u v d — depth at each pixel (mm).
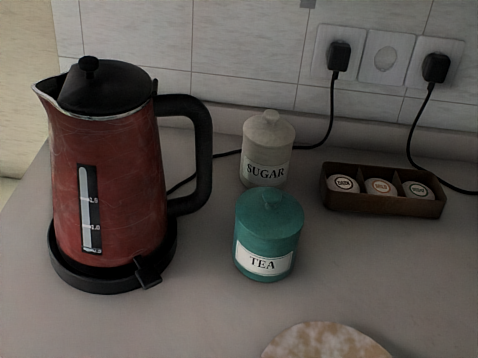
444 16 760
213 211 723
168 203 627
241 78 841
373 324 592
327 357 542
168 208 625
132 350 535
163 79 852
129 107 497
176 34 805
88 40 821
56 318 558
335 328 561
